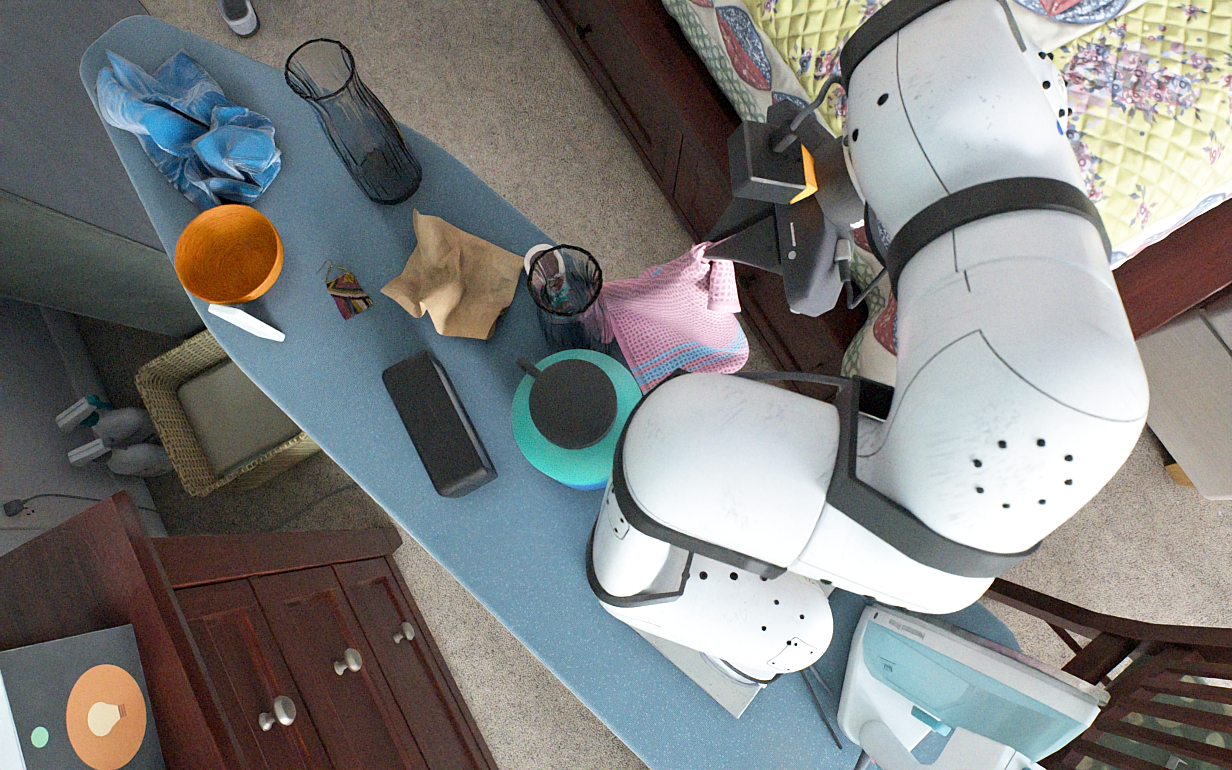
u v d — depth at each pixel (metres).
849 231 0.464
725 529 0.291
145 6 1.788
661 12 1.279
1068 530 1.488
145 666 0.623
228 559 0.838
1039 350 0.214
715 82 1.257
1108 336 0.217
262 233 0.802
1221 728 0.733
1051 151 0.283
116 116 0.803
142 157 0.848
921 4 0.323
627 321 0.789
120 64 0.817
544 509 0.755
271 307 0.807
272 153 0.805
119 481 1.468
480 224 0.823
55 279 1.094
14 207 0.941
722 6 1.031
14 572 0.642
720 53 1.113
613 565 0.379
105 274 1.143
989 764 0.475
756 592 0.450
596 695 0.716
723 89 1.165
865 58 0.344
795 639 0.443
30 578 0.640
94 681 0.567
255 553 0.904
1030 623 1.451
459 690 1.352
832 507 0.276
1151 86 0.805
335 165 0.842
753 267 1.333
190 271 0.778
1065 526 1.489
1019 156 0.279
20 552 0.645
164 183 0.841
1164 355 1.316
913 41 0.309
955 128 0.275
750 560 0.304
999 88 0.274
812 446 0.282
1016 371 0.216
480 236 0.820
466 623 1.470
